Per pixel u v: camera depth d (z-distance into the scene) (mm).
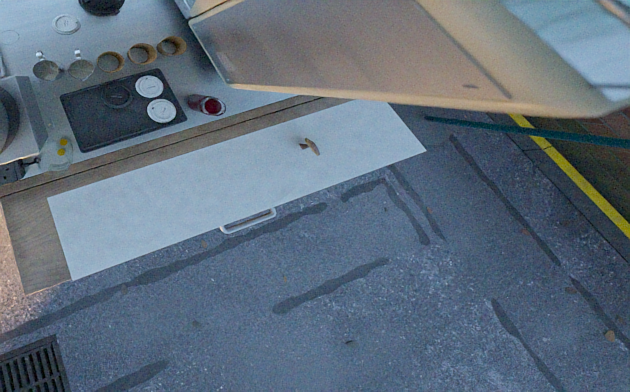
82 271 499
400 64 251
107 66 656
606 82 171
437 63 225
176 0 671
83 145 581
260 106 633
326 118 628
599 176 1374
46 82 635
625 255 1288
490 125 1236
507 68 192
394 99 273
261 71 449
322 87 345
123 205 543
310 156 594
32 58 656
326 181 576
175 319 1140
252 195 560
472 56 205
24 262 502
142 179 563
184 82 648
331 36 306
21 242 514
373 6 254
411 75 246
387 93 275
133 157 579
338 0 282
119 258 509
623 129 1259
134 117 608
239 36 469
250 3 410
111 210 539
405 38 240
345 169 587
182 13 671
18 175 530
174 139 596
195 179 567
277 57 401
